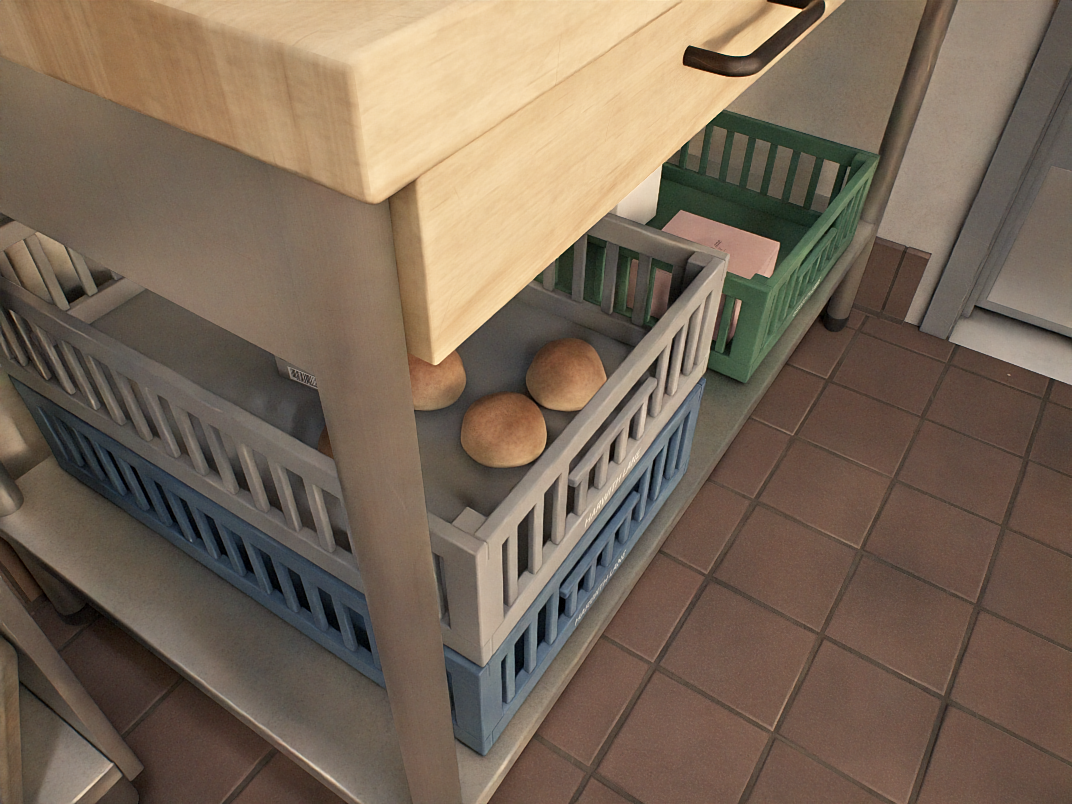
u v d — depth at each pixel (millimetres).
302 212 273
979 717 1021
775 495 1260
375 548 400
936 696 1040
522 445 756
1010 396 1418
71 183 365
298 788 951
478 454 763
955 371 1461
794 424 1365
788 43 445
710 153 1577
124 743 822
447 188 301
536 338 909
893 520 1230
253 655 814
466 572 561
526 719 772
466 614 600
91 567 883
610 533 807
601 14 263
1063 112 1281
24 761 819
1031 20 1178
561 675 803
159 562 888
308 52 190
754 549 1191
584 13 255
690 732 1002
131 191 340
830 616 1118
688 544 1195
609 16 268
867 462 1310
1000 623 1111
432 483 764
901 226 1455
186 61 216
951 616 1118
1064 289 1468
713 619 1110
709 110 491
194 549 865
